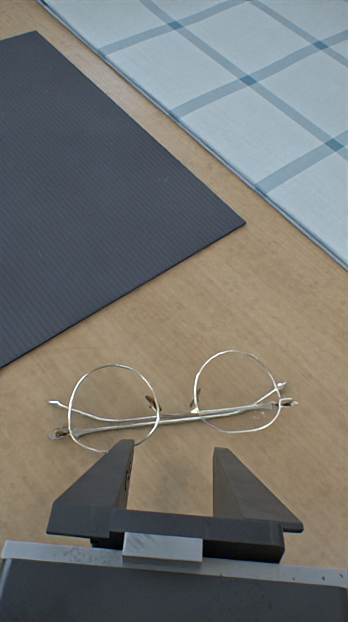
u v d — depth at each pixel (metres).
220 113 0.446
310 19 0.550
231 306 0.342
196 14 0.533
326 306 0.351
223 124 0.438
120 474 0.191
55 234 0.355
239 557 0.153
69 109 0.431
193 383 0.307
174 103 0.448
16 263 0.338
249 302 0.345
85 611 0.134
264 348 0.326
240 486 0.189
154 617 0.134
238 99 0.460
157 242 0.362
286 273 0.363
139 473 0.274
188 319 0.332
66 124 0.420
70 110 0.430
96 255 0.349
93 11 0.510
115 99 0.449
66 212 0.367
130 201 0.381
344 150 0.437
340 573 0.146
